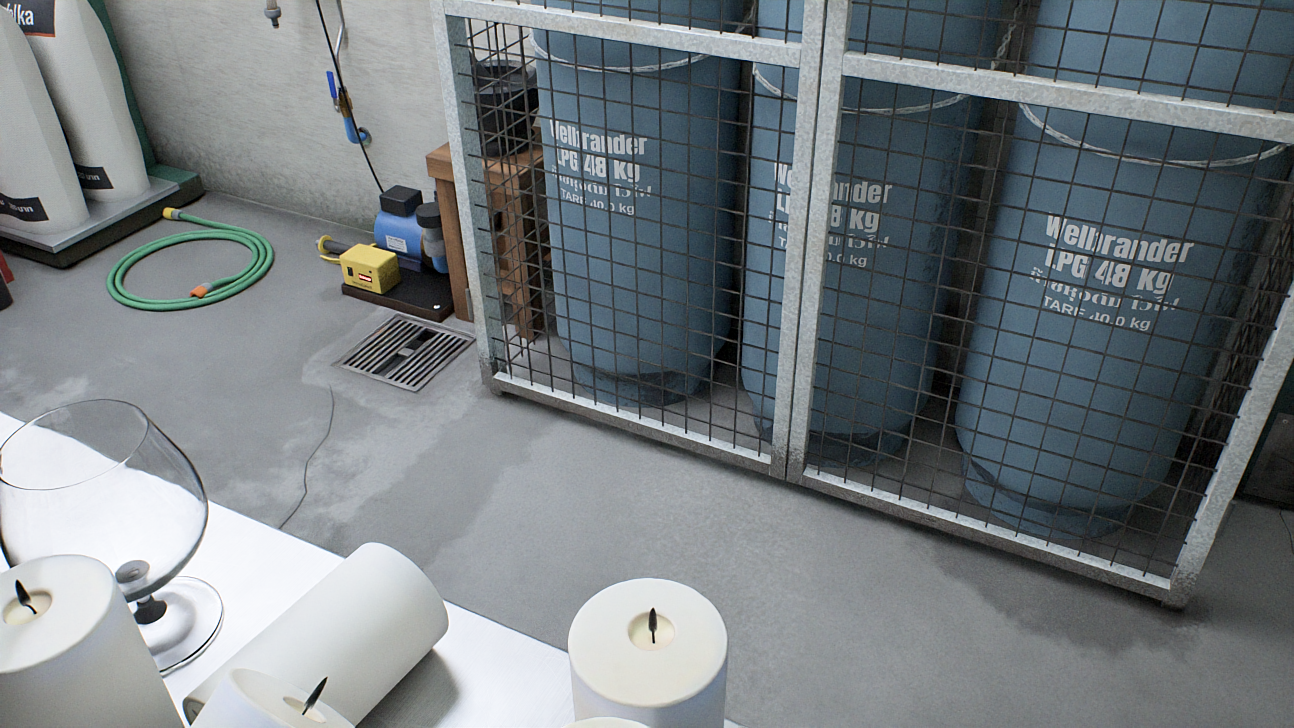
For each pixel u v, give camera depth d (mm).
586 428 2074
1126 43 1306
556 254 2001
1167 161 1291
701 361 2075
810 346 1686
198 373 2254
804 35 1408
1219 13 1238
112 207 2737
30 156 2500
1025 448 1699
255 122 2751
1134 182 1385
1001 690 1547
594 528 1842
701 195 1850
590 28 1559
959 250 1995
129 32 2795
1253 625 1638
